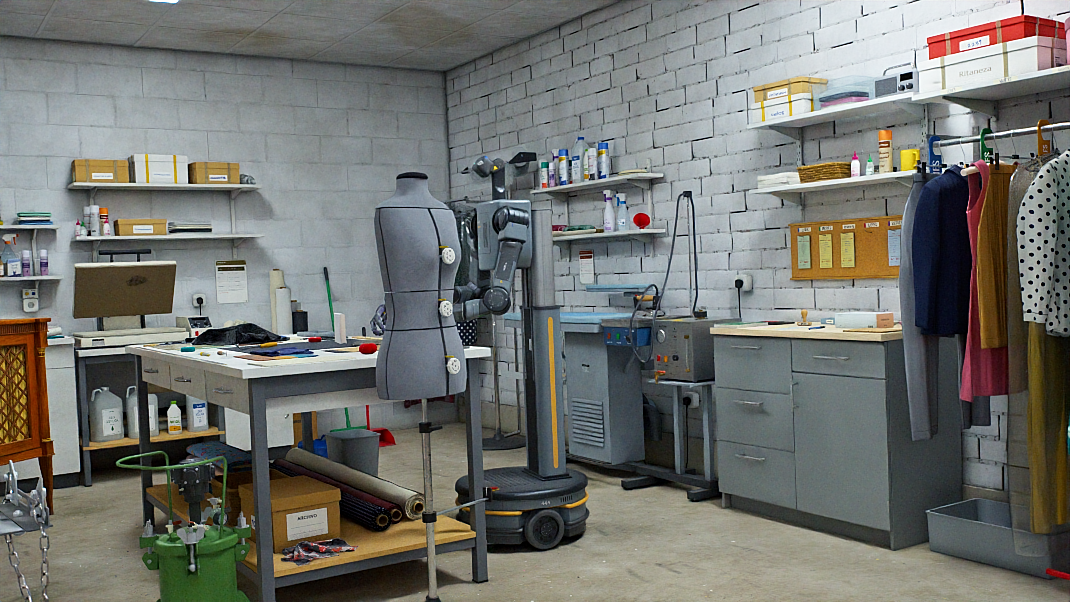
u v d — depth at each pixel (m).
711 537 4.408
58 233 6.567
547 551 4.293
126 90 6.788
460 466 6.270
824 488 4.358
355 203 7.676
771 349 4.578
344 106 7.625
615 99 6.247
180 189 6.934
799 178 4.759
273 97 7.330
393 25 6.529
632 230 5.845
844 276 4.809
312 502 3.758
